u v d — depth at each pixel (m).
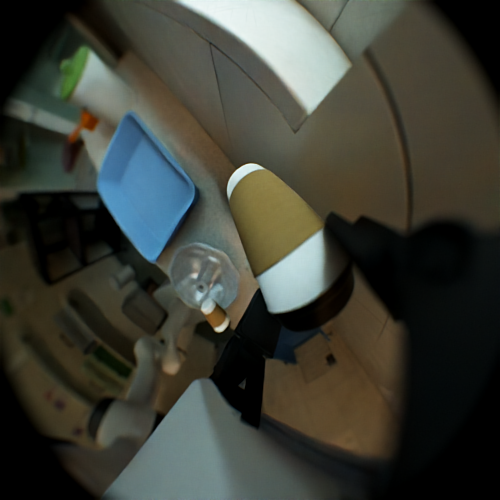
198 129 0.250
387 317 0.052
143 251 0.253
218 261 0.369
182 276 0.319
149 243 0.285
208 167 0.291
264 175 0.063
